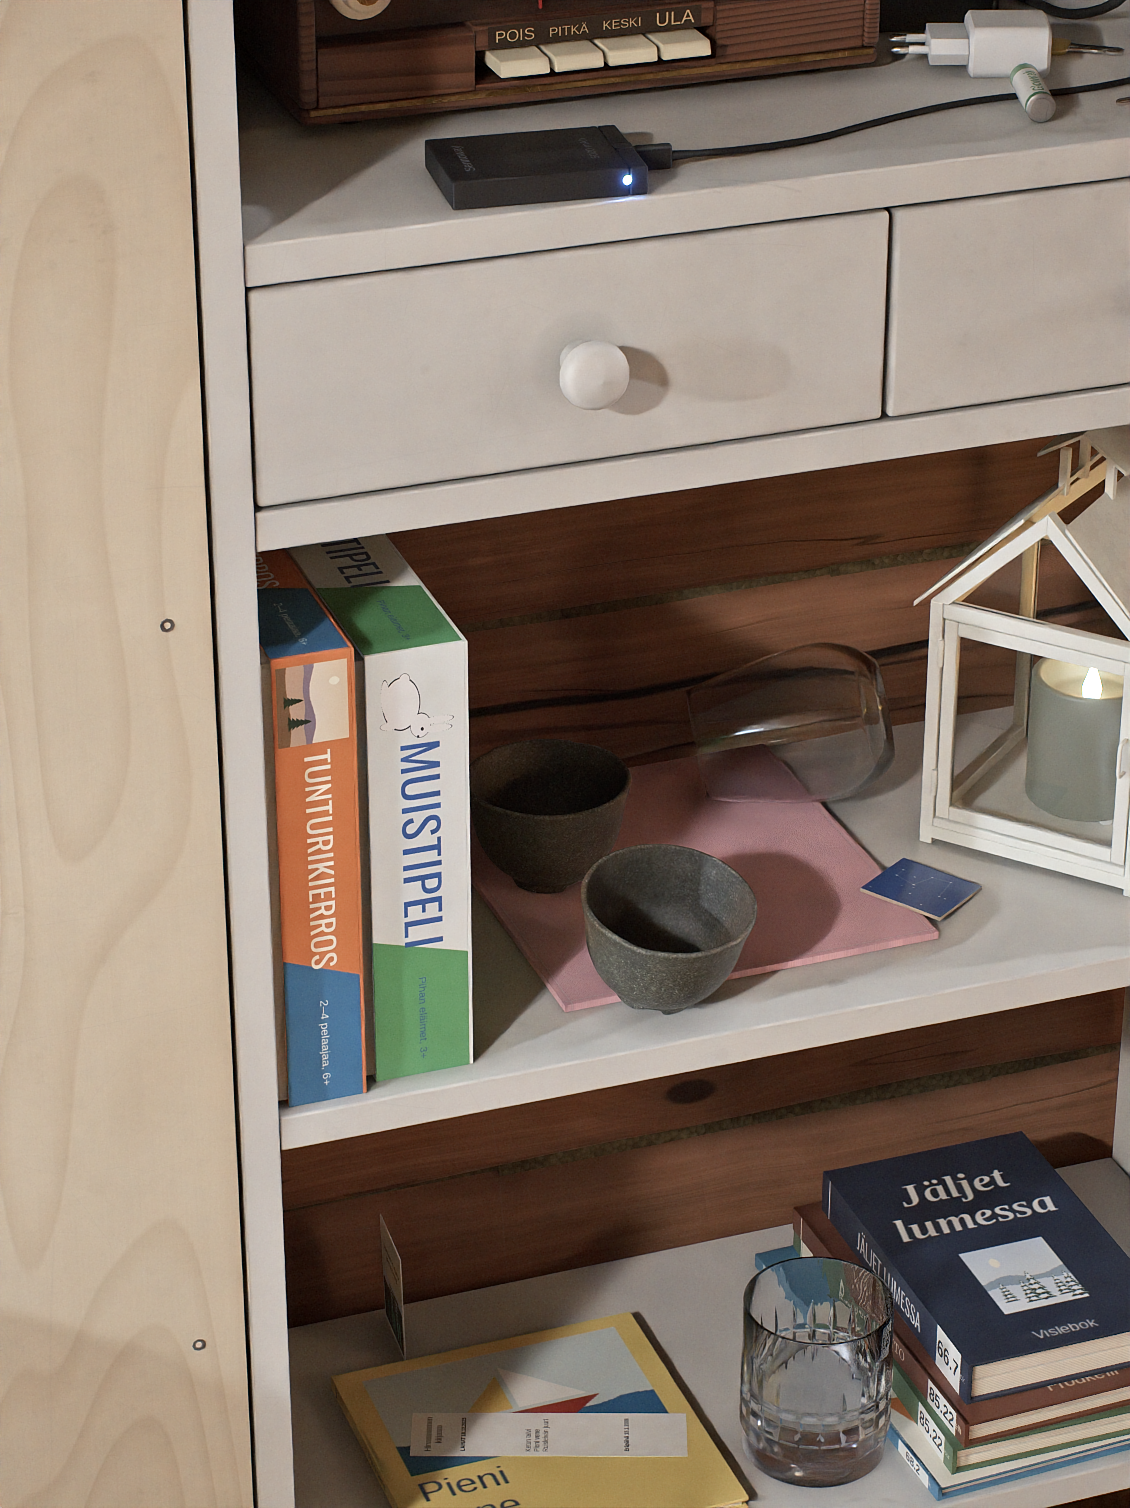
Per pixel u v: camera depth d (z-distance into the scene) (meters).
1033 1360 2.232
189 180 1.700
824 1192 2.391
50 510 1.747
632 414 1.831
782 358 1.845
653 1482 2.218
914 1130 2.488
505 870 2.119
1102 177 1.861
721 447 1.856
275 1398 2.014
